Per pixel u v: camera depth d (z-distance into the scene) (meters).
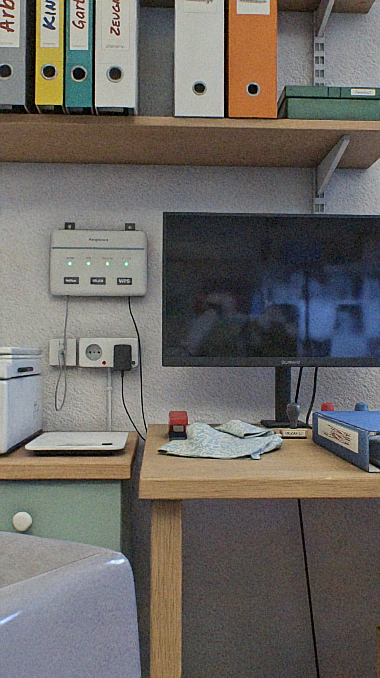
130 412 1.568
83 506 1.102
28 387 1.319
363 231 1.434
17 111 1.364
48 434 1.319
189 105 1.318
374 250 1.434
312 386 1.591
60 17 1.266
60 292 1.531
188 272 1.413
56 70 1.262
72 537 1.099
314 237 1.429
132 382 1.570
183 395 1.575
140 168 1.586
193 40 1.322
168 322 1.408
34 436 1.437
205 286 1.414
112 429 1.565
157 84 1.594
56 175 1.576
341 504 1.586
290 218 1.427
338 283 1.428
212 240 1.418
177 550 0.870
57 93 1.262
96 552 0.582
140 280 1.538
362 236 1.434
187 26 1.322
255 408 1.583
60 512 1.100
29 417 1.331
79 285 1.531
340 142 1.389
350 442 0.960
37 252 1.568
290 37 1.613
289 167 1.603
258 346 1.416
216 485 0.845
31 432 1.353
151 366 1.574
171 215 1.415
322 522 1.583
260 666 1.566
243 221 1.422
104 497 1.104
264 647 1.568
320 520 1.583
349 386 1.595
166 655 0.866
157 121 1.319
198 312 1.412
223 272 1.417
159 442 1.188
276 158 1.529
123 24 1.276
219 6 1.326
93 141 1.414
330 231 1.431
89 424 1.563
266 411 1.584
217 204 1.592
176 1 1.322
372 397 1.597
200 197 1.591
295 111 1.384
